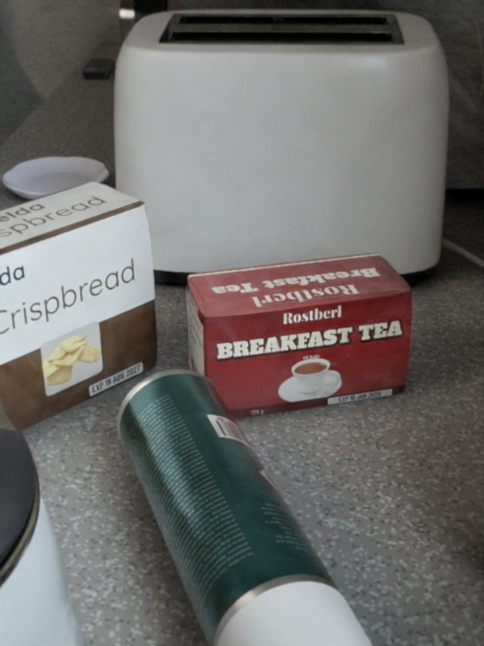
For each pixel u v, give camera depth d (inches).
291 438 25.21
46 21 61.68
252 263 31.69
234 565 17.77
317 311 25.01
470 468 24.08
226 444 20.77
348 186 30.34
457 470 24.01
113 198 26.18
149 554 21.54
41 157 43.52
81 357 26.05
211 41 29.94
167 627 19.71
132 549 21.69
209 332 24.57
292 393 25.98
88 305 25.60
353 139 29.67
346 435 25.30
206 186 30.60
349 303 25.13
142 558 21.44
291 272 26.49
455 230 36.35
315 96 29.17
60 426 25.75
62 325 25.22
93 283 25.47
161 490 20.44
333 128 29.55
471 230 36.34
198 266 31.87
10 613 9.29
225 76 29.11
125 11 37.97
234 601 17.23
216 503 19.13
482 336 29.61
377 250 31.32
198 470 20.04
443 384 27.34
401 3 35.23
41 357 25.09
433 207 31.20
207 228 31.24
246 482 19.65
